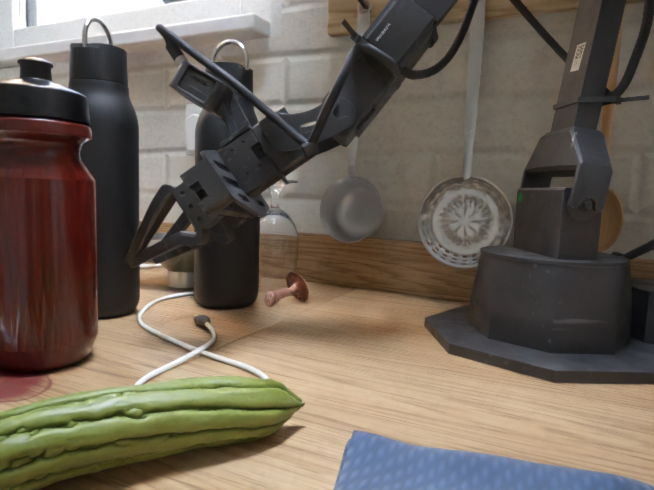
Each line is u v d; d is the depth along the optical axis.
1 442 0.193
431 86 0.633
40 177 0.323
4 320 0.328
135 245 0.411
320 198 0.714
